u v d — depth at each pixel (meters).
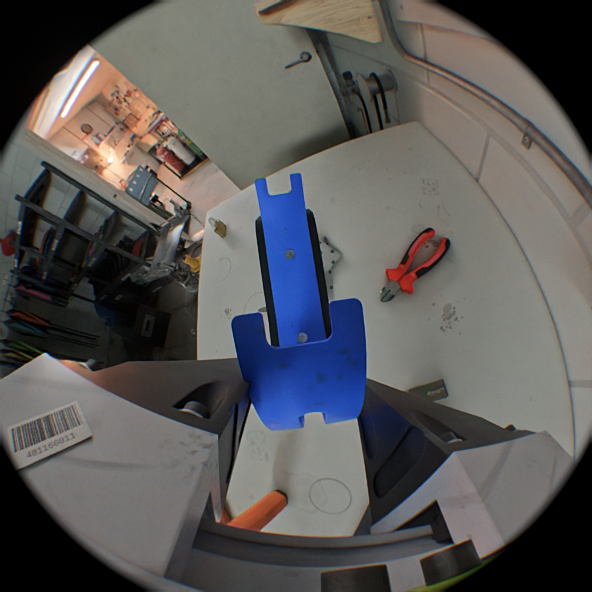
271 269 0.165
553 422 0.146
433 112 0.323
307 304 0.164
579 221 0.108
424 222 0.334
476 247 0.280
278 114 1.034
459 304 0.274
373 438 0.060
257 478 0.318
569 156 0.087
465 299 0.271
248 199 0.564
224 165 1.388
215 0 0.355
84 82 1.393
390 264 0.342
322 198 0.449
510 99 0.124
